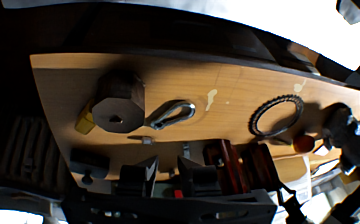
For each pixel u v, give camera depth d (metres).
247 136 0.510
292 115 0.472
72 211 0.113
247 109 0.433
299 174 0.589
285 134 0.534
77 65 0.310
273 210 0.117
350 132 0.439
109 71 0.327
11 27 0.823
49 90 0.337
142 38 0.436
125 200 0.112
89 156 0.484
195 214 0.114
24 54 0.980
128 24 0.478
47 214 0.817
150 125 0.422
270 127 0.495
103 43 0.401
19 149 0.976
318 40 0.454
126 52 0.314
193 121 0.441
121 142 0.470
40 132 1.112
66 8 0.856
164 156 0.533
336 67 1.098
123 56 0.311
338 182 1.206
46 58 0.289
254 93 0.400
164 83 0.359
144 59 0.320
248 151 0.543
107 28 0.449
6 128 1.182
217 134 0.486
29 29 0.873
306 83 0.394
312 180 1.056
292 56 1.125
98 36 0.418
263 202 0.122
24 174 0.884
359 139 0.414
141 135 0.458
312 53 1.207
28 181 0.883
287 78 0.378
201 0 0.377
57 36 0.960
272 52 0.909
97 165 0.480
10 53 0.940
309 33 0.438
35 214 0.834
